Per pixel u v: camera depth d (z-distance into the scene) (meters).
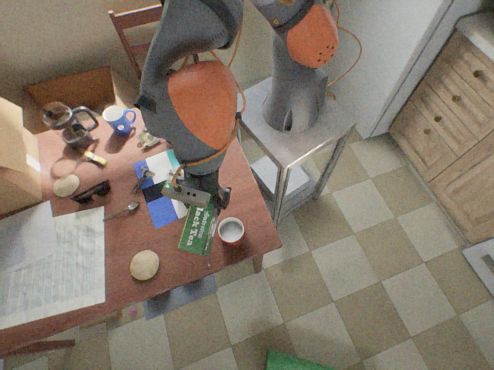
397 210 1.787
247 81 2.177
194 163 0.493
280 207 1.424
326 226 1.740
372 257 1.653
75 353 1.435
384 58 1.538
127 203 1.000
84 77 1.526
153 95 0.425
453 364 1.409
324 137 1.095
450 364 1.409
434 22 1.214
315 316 1.510
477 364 1.409
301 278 1.599
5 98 1.612
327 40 0.747
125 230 0.955
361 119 1.926
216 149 0.489
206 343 1.454
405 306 1.531
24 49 1.434
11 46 1.402
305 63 0.813
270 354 1.322
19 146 0.904
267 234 0.947
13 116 0.942
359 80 1.808
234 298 1.552
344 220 1.757
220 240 0.938
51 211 0.987
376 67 1.620
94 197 1.011
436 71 1.446
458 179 1.539
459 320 1.499
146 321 1.501
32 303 0.850
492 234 1.442
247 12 1.698
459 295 1.556
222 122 0.440
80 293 0.862
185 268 0.897
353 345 1.448
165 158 1.085
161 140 1.125
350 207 1.797
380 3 1.440
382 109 1.709
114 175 1.052
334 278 1.600
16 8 1.281
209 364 1.412
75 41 1.489
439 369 1.400
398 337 1.464
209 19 0.435
